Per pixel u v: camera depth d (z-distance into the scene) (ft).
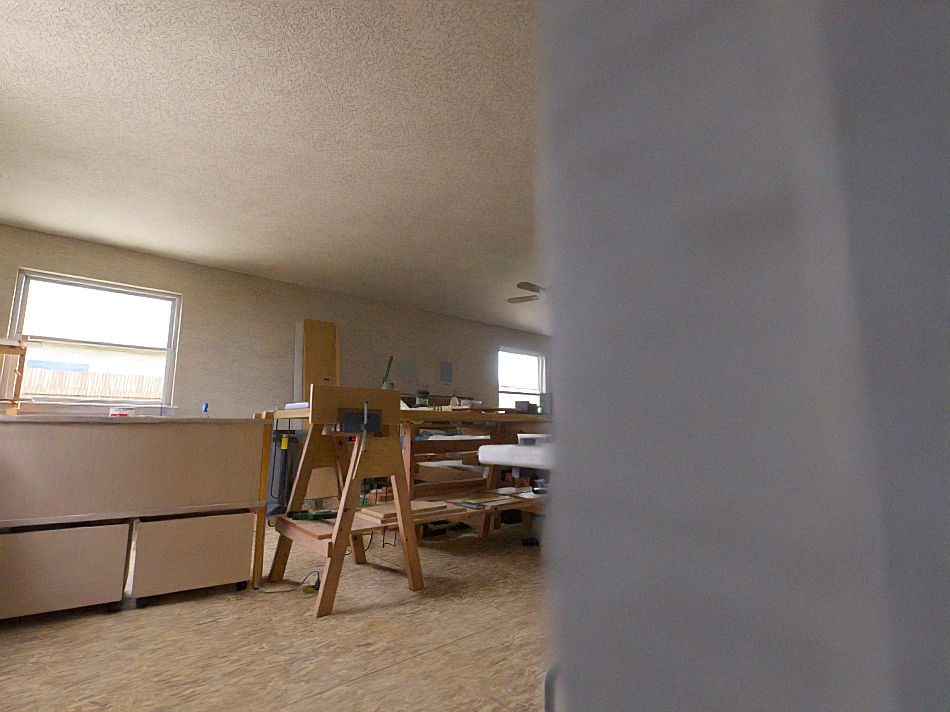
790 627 0.208
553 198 0.369
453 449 10.982
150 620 6.054
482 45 6.587
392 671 4.842
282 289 17.371
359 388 6.570
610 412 0.288
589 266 0.312
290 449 15.417
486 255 14.699
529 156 9.301
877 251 0.170
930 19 0.165
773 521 0.217
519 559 8.984
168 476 6.783
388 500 10.032
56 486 6.089
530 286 15.265
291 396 17.175
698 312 0.253
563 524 0.330
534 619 6.177
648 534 0.262
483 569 8.343
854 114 0.179
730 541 0.230
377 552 9.431
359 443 6.848
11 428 5.915
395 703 4.279
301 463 8.173
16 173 9.961
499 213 11.799
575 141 0.332
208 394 15.366
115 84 7.350
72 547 6.076
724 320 0.243
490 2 5.913
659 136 0.282
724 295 0.244
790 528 0.211
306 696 4.379
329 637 5.615
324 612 6.244
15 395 11.894
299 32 6.375
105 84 7.349
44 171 9.884
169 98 7.670
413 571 7.222
